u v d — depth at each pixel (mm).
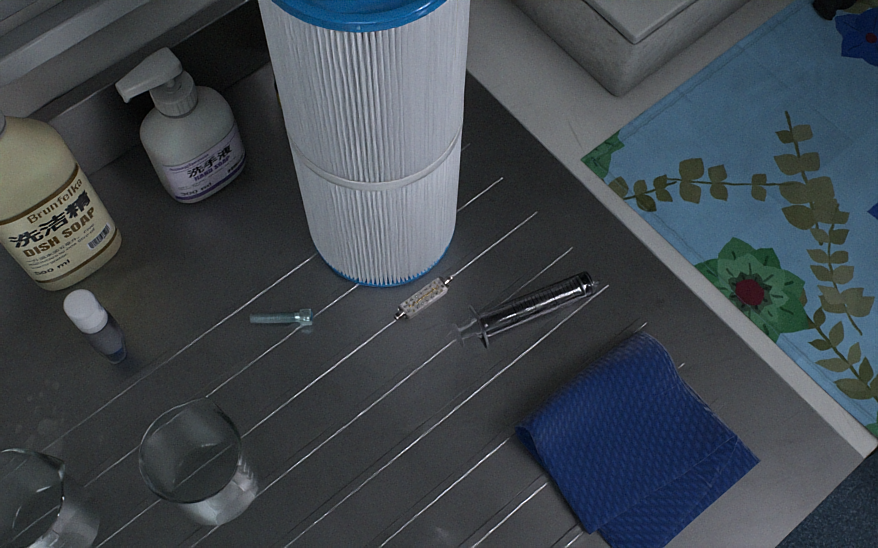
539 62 913
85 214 750
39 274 774
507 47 919
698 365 791
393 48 531
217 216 840
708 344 799
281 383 779
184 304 806
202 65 847
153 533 729
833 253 834
